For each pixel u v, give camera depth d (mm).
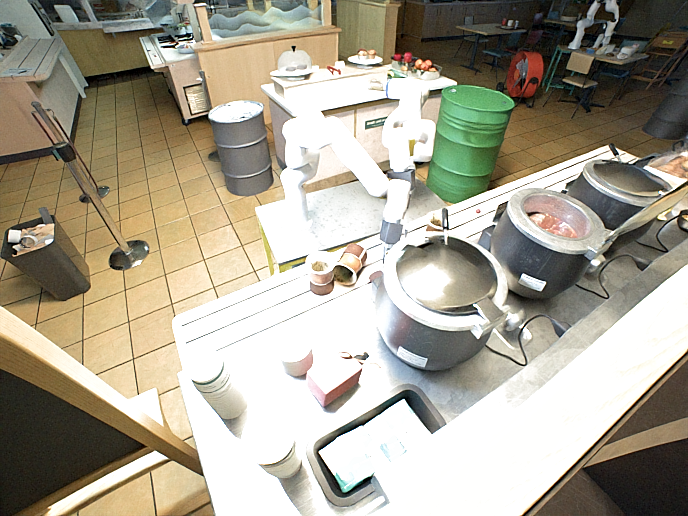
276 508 676
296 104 2281
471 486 364
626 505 321
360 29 5820
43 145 3667
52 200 3060
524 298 1084
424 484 367
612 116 4634
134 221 2796
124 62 5855
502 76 5892
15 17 4420
